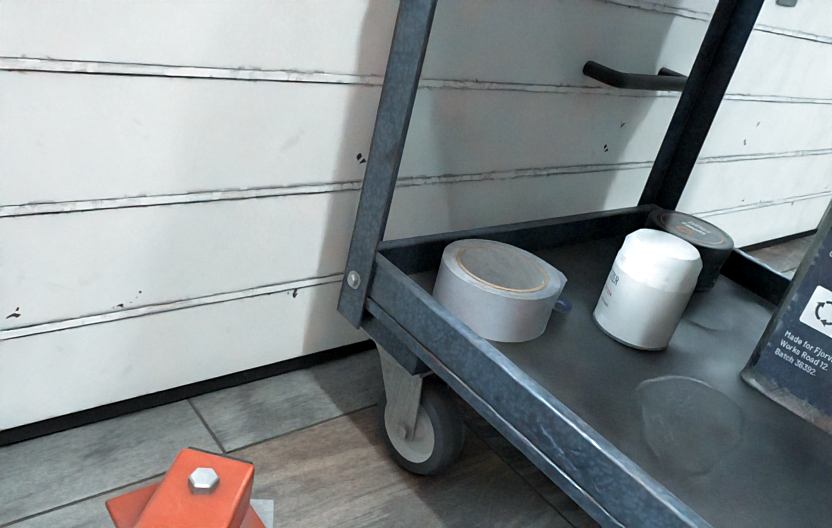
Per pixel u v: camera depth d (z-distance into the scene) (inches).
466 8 26.73
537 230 31.35
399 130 22.46
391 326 24.47
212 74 21.64
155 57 20.35
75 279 22.16
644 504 17.68
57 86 19.10
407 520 25.42
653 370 25.35
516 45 29.39
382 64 25.55
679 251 25.24
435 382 26.33
